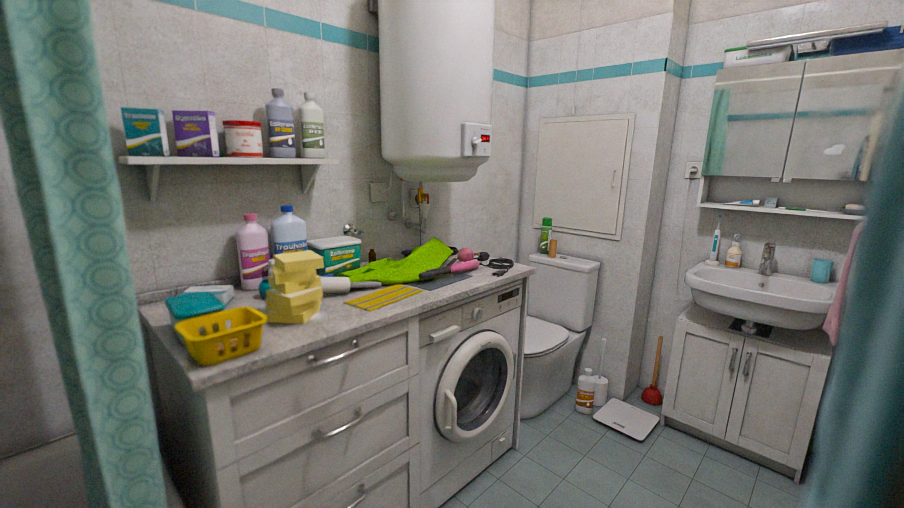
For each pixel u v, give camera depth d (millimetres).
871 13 1584
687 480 1753
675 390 2017
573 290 2199
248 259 1319
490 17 1448
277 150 1332
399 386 1256
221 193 1324
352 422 1093
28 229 762
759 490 1706
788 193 1838
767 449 1784
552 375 2153
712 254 2028
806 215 1706
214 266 1348
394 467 1304
